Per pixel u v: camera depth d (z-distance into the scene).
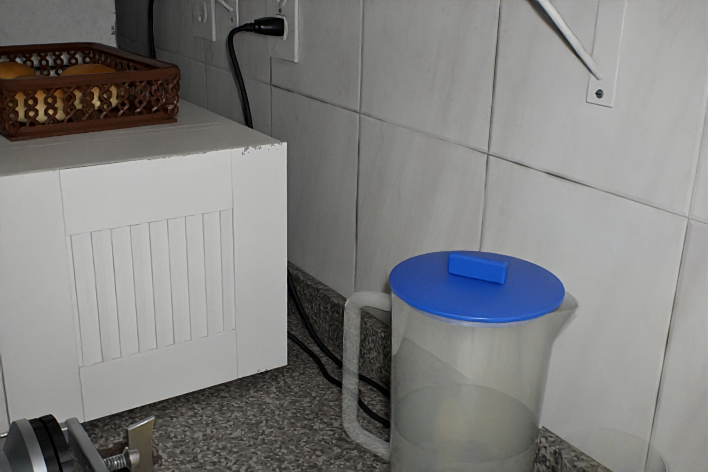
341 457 0.756
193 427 0.796
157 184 0.747
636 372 0.614
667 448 0.602
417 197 0.806
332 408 0.835
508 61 0.671
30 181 0.683
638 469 0.628
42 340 0.731
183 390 0.829
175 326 0.801
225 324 0.833
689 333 0.569
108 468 0.559
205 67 1.180
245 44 1.062
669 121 0.554
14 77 0.899
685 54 0.535
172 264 0.779
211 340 0.829
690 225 0.554
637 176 0.583
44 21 1.177
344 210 0.926
